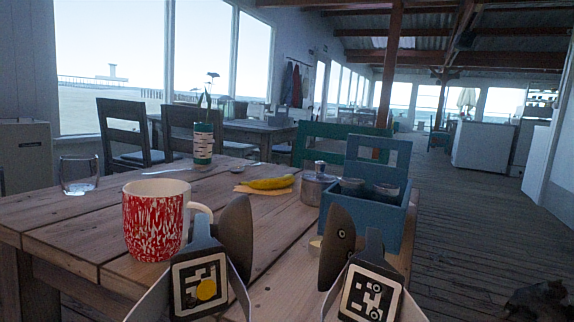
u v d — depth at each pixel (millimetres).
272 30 4795
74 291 505
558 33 5789
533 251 2345
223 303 110
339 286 113
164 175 805
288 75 5145
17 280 535
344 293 110
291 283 376
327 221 129
